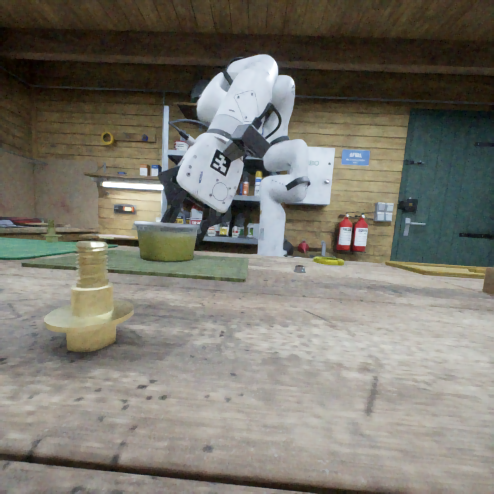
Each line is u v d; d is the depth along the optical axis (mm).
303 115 1946
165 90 1952
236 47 1598
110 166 2069
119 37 1627
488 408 77
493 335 139
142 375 83
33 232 1488
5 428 59
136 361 91
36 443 56
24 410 65
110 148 2052
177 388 78
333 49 1571
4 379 77
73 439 58
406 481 53
